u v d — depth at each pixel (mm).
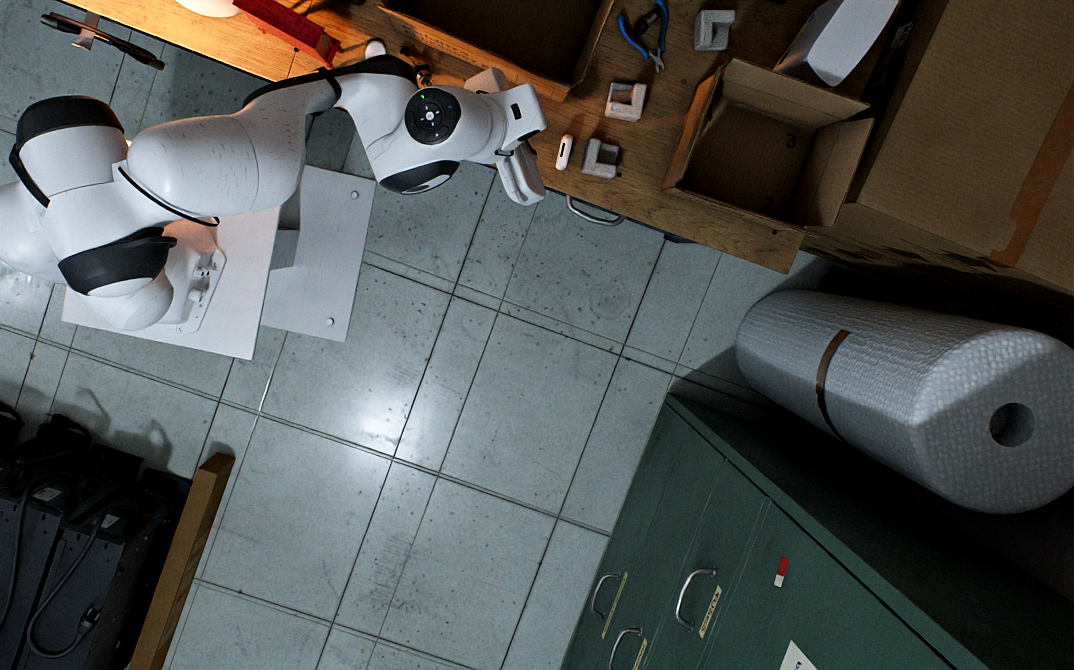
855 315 1884
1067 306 1673
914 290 2394
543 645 2606
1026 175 1488
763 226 1609
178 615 2524
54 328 2445
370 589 2568
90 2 1526
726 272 2482
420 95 1105
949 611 1098
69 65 2359
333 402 2495
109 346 2456
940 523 1850
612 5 1339
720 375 2519
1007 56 1462
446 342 2483
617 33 1558
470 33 1546
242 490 2519
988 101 1470
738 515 1678
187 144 942
